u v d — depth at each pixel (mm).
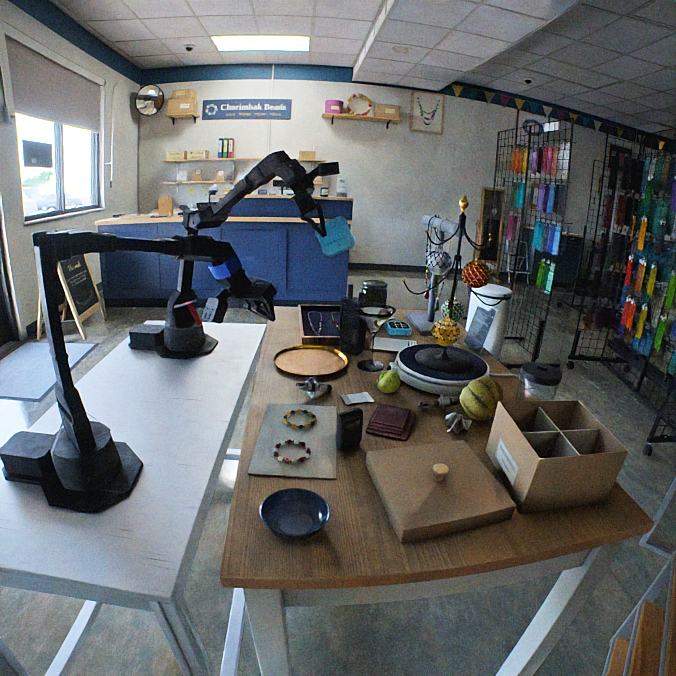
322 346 1184
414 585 556
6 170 2499
